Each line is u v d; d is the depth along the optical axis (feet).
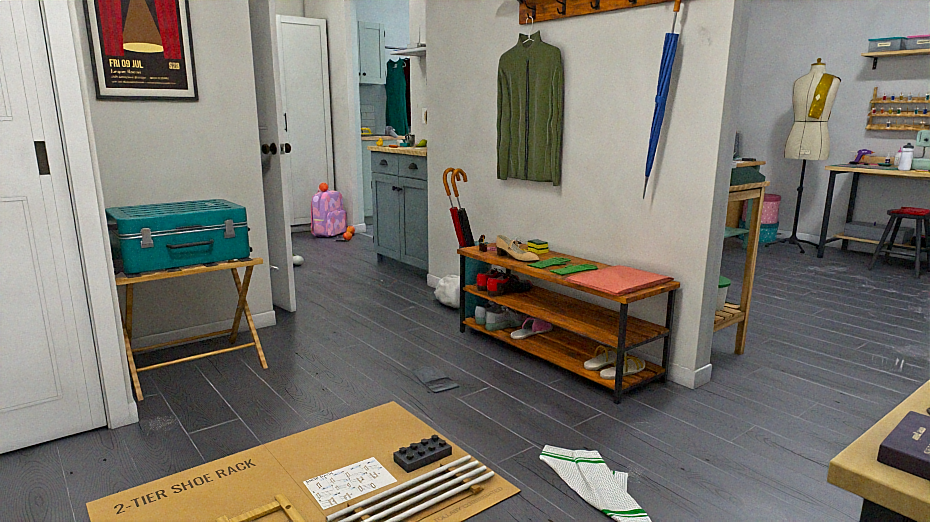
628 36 8.483
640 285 7.950
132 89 8.846
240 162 10.038
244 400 8.105
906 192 16.002
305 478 6.360
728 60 7.434
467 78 11.374
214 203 8.919
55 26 6.238
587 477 6.305
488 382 8.681
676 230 8.351
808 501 6.058
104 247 6.951
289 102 18.203
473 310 11.196
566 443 7.095
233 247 8.538
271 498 6.029
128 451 6.886
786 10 17.641
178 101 9.278
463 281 10.388
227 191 10.001
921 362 9.458
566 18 9.301
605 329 8.433
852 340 10.360
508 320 10.185
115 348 7.200
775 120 18.355
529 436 7.244
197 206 8.633
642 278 8.298
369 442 7.057
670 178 8.302
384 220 14.882
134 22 8.694
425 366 9.215
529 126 10.074
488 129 11.124
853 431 7.396
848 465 2.168
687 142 8.019
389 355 9.622
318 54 18.462
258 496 6.059
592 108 9.171
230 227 8.415
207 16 9.292
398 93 21.043
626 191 8.911
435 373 8.911
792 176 18.214
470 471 6.499
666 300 8.652
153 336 9.713
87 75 8.495
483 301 11.188
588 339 9.715
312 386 8.527
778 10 17.813
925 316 11.607
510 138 10.453
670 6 7.915
